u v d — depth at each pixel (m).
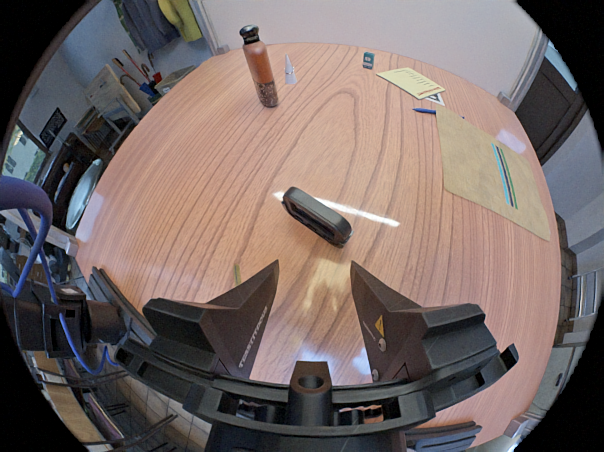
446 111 0.272
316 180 0.250
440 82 0.338
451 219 0.208
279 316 0.193
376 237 0.213
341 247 0.197
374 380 0.069
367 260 0.205
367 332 0.085
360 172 0.247
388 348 0.062
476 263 0.181
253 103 0.340
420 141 0.260
